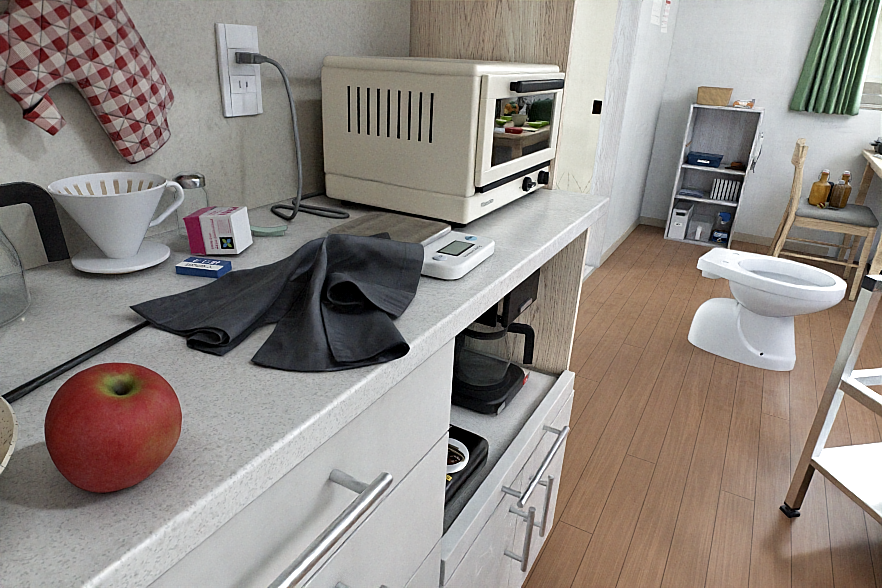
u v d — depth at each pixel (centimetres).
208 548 34.6
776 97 361.5
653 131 395.4
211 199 81.7
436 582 73.2
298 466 40.9
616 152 308.5
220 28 75.6
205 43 75.0
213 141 79.7
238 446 36.6
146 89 64.8
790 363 229.6
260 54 78.6
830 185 305.5
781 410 203.9
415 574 66.1
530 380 120.2
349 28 98.7
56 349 46.8
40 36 54.7
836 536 149.6
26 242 61.5
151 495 32.3
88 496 32.0
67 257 54.5
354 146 85.9
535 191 108.6
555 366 122.6
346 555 50.3
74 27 56.6
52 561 27.9
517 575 116.5
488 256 71.6
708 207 400.2
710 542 146.2
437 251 68.1
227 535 35.9
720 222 399.5
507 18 104.2
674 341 250.7
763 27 353.1
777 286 212.6
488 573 95.4
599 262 332.9
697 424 193.9
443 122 77.4
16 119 58.0
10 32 53.1
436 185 81.1
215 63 77.1
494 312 99.1
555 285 116.6
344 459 46.2
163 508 31.5
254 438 37.5
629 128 324.8
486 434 102.5
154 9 67.9
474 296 60.9
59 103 61.2
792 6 342.7
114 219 58.9
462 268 64.6
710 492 163.3
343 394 42.8
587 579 134.3
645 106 350.9
